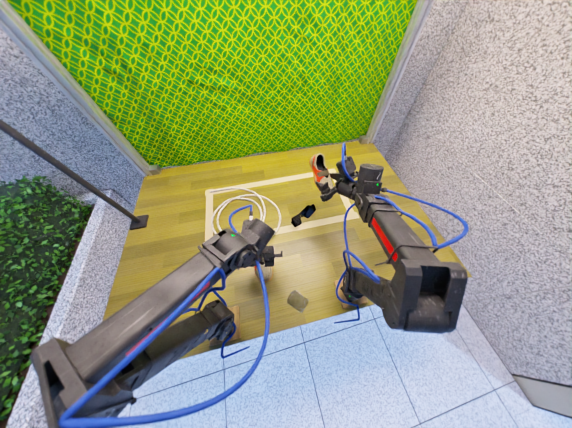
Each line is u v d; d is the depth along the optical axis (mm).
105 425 174
